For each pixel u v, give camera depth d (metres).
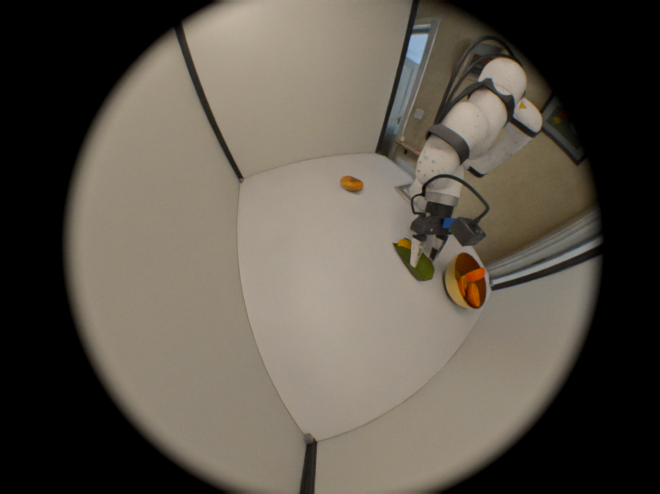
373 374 0.190
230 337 0.152
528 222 0.259
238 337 0.171
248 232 0.343
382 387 0.172
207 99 0.144
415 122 0.711
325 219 0.376
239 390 0.094
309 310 0.258
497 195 0.423
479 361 0.115
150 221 0.068
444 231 0.219
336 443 0.083
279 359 0.199
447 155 0.119
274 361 0.195
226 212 0.301
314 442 0.085
